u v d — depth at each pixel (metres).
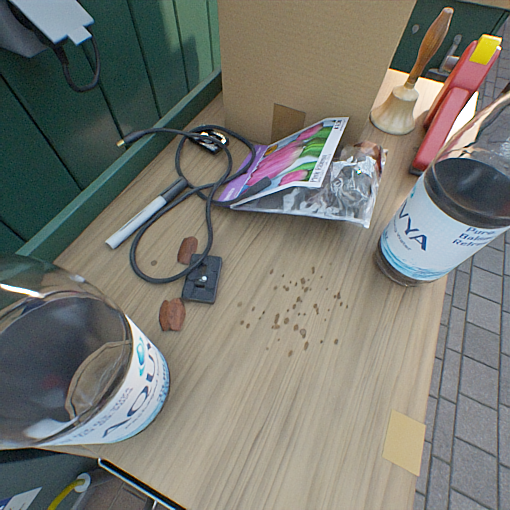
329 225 0.409
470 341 1.277
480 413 1.137
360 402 0.298
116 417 0.184
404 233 0.303
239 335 0.325
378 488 0.264
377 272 0.376
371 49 0.322
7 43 0.344
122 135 0.593
